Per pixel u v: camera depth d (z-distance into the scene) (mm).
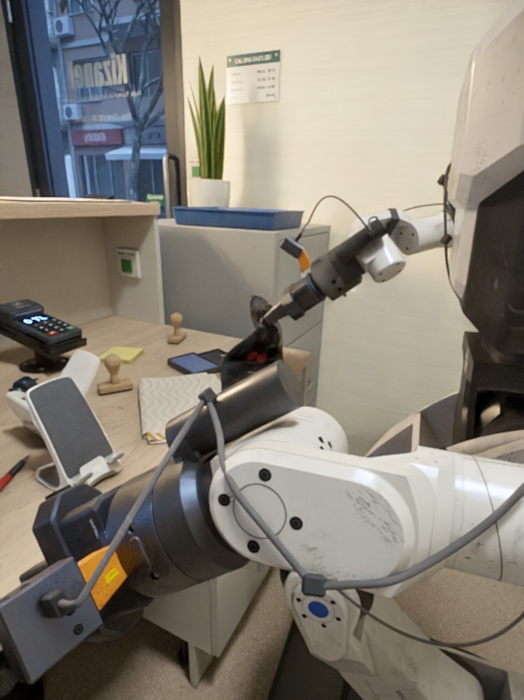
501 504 202
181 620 918
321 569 211
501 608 1200
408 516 199
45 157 2004
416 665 655
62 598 209
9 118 2000
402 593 1236
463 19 1149
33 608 214
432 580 1282
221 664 1033
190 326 1267
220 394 276
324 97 1364
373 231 708
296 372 968
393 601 711
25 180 2082
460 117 412
